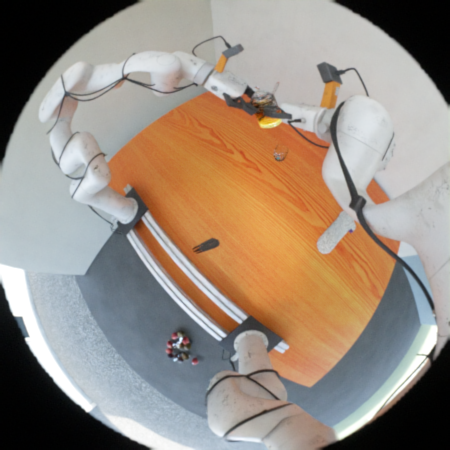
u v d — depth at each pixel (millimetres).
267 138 700
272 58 517
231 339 413
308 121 207
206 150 676
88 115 428
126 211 491
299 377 373
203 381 965
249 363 252
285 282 512
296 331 453
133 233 522
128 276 1306
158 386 866
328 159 152
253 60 603
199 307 480
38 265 431
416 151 278
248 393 135
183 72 220
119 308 1188
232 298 498
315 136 720
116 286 1263
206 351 1105
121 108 613
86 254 1165
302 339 440
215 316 478
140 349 1050
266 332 419
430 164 217
